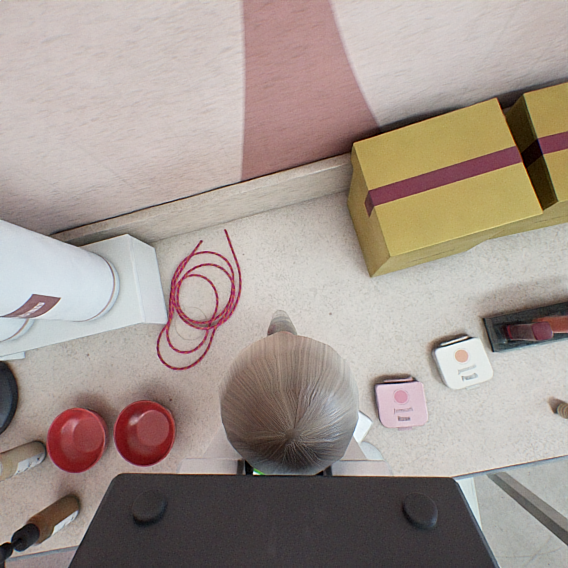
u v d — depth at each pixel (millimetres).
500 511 1150
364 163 351
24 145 301
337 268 501
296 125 360
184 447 496
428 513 61
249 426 80
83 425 514
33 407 533
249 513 63
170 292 525
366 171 350
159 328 524
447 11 264
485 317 467
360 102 347
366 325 486
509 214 327
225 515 63
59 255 356
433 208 337
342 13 245
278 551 58
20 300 319
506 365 456
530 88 392
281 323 179
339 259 502
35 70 235
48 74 240
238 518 63
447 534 60
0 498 521
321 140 398
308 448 79
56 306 364
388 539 59
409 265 469
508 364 456
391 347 478
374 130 403
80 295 386
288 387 80
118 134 314
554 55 344
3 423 518
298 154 417
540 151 340
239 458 97
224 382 91
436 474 450
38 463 507
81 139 309
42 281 331
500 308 466
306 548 58
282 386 80
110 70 248
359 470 90
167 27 226
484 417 452
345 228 507
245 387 83
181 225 502
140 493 67
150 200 446
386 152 350
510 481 798
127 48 234
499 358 458
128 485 68
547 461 436
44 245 341
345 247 503
